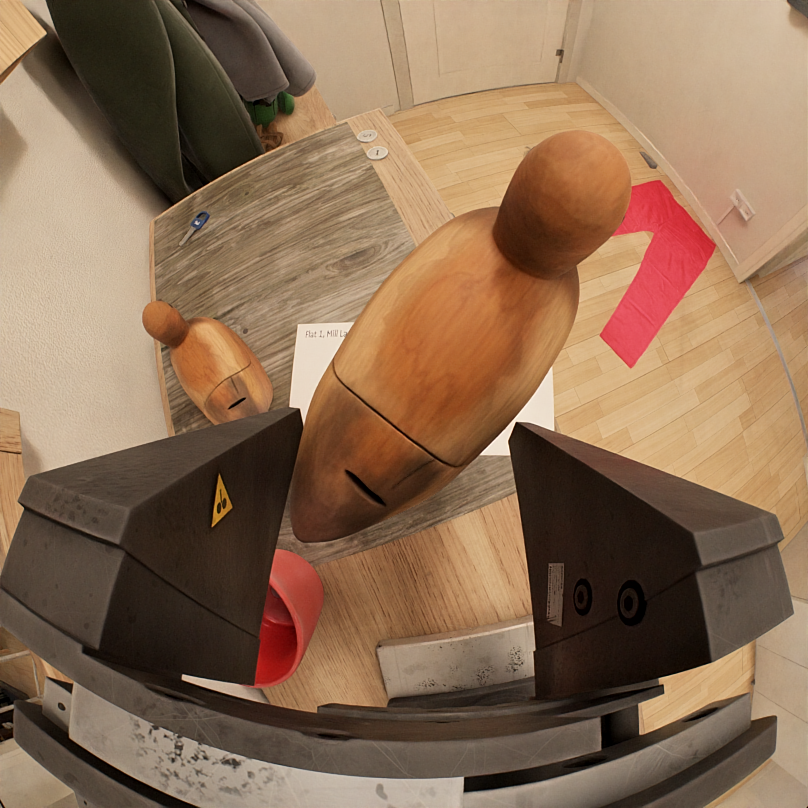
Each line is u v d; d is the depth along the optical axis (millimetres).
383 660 265
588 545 68
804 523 935
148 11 167
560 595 75
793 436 1029
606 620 54
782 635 654
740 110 658
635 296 1235
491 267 100
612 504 61
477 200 1387
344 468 106
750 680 812
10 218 164
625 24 851
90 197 294
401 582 294
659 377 1177
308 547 307
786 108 424
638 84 1101
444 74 1365
